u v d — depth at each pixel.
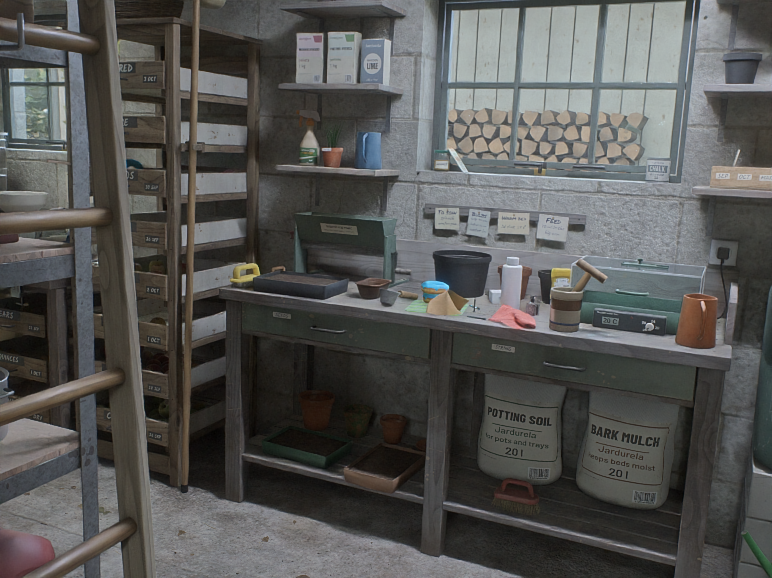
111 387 1.254
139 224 2.953
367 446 3.072
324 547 2.666
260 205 3.404
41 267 1.209
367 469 2.748
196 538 2.691
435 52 3.109
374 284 2.837
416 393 3.212
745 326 2.636
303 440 2.996
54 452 1.276
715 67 2.559
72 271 1.267
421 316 2.488
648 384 2.240
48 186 3.935
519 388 2.745
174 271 2.924
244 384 2.902
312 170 3.000
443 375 2.517
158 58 3.448
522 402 2.715
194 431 3.214
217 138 3.134
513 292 2.563
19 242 1.287
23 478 1.224
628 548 2.350
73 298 3.172
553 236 2.851
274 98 3.293
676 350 2.169
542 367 2.369
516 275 2.554
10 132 4.208
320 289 2.669
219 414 3.363
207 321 3.210
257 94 3.279
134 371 1.237
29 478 1.234
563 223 2.828
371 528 2.813
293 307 2.692
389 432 3.081
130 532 1.262
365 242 2.951
